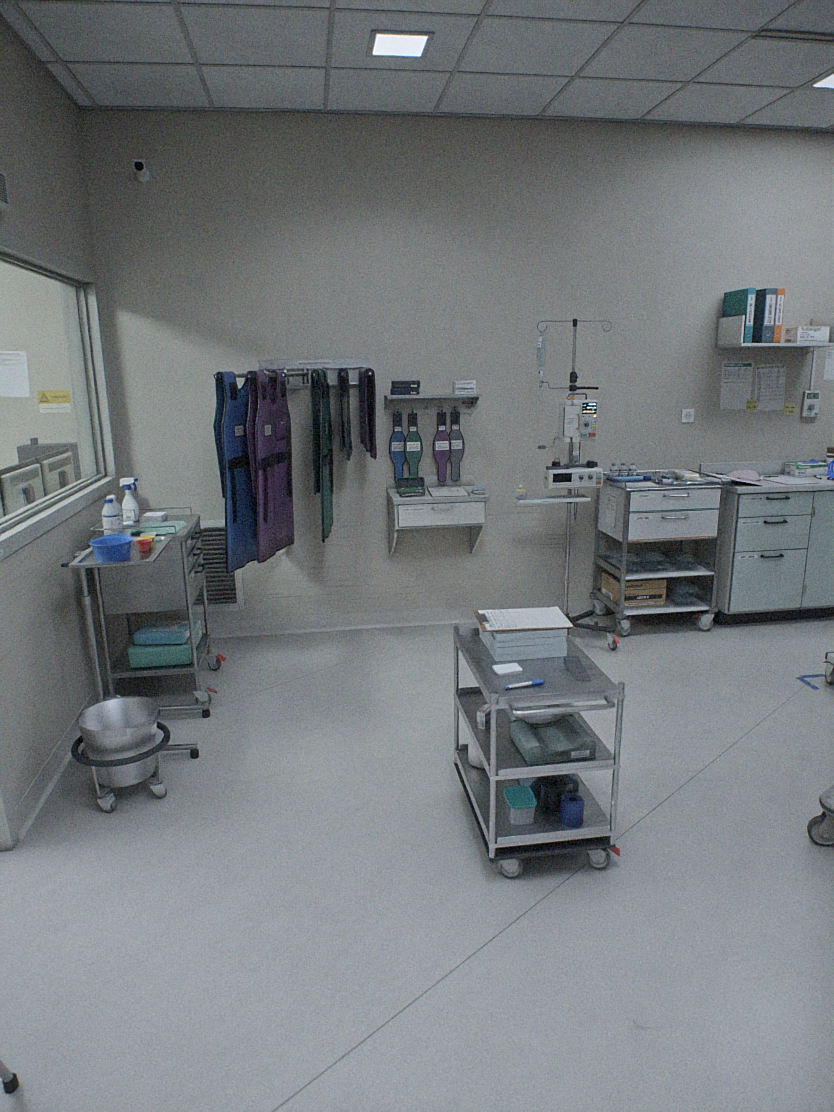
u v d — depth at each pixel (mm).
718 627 4731
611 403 4709
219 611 4687
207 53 3261
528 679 2405
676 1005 1936
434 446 4541
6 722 2661
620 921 2242
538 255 4425
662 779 3012
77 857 2579
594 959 2098
